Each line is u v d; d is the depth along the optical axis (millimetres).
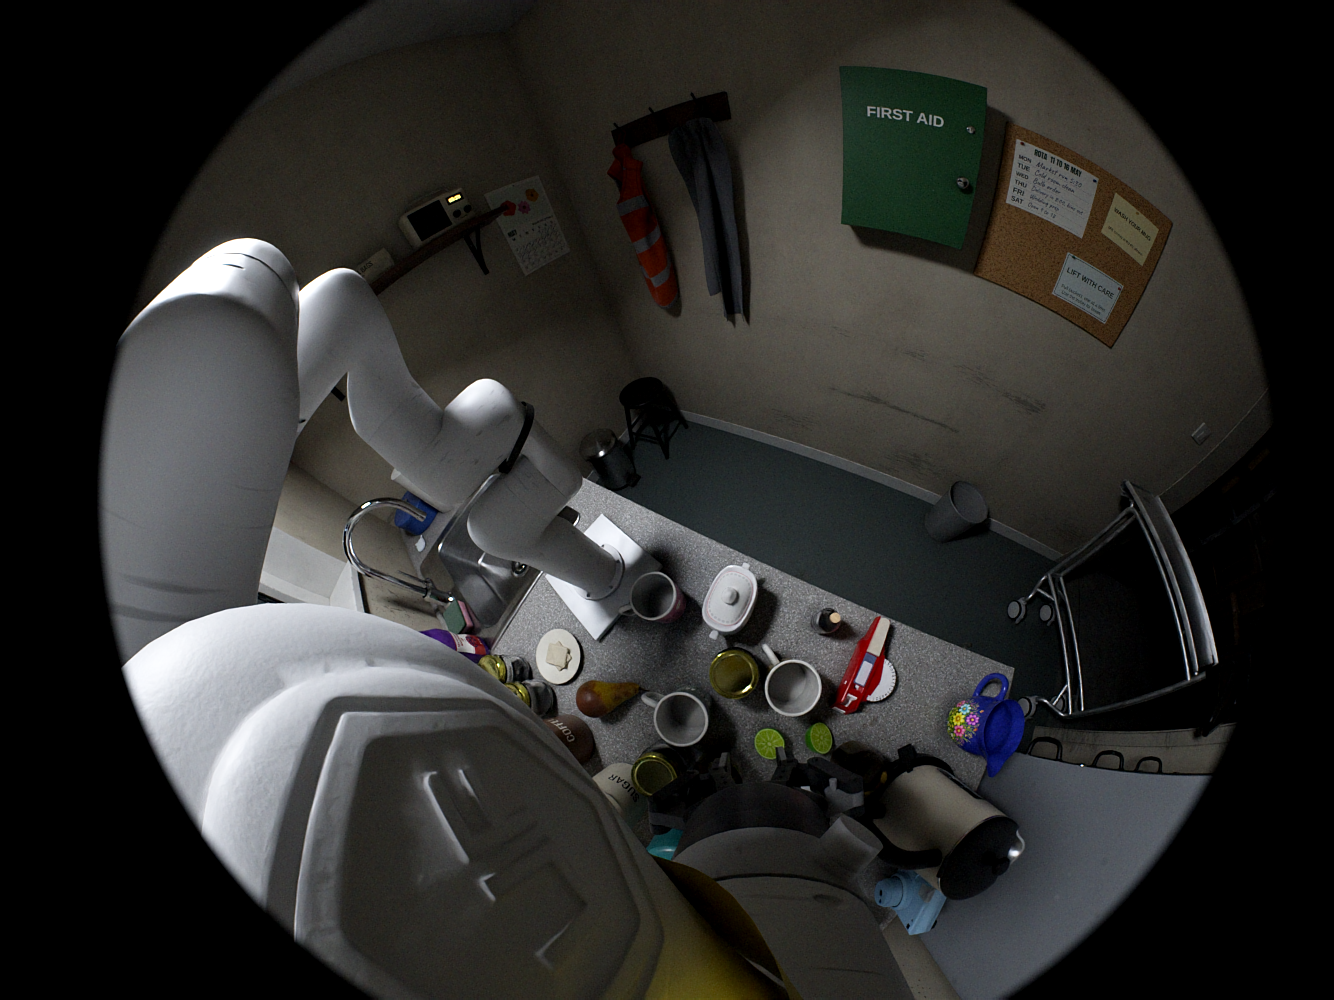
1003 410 713
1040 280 316
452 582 636
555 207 850
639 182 668
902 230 447
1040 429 629
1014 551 1043
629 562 557
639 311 1377
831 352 1041
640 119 479
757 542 1463
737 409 1680
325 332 86
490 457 261
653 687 438
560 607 549
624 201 721
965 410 839
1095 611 628
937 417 955
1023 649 781
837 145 390
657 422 2101
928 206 352
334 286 78
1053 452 630
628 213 761
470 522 286
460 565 771
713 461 1800
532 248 886
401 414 182
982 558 1097
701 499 1670
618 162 603
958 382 780
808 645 426
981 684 274
